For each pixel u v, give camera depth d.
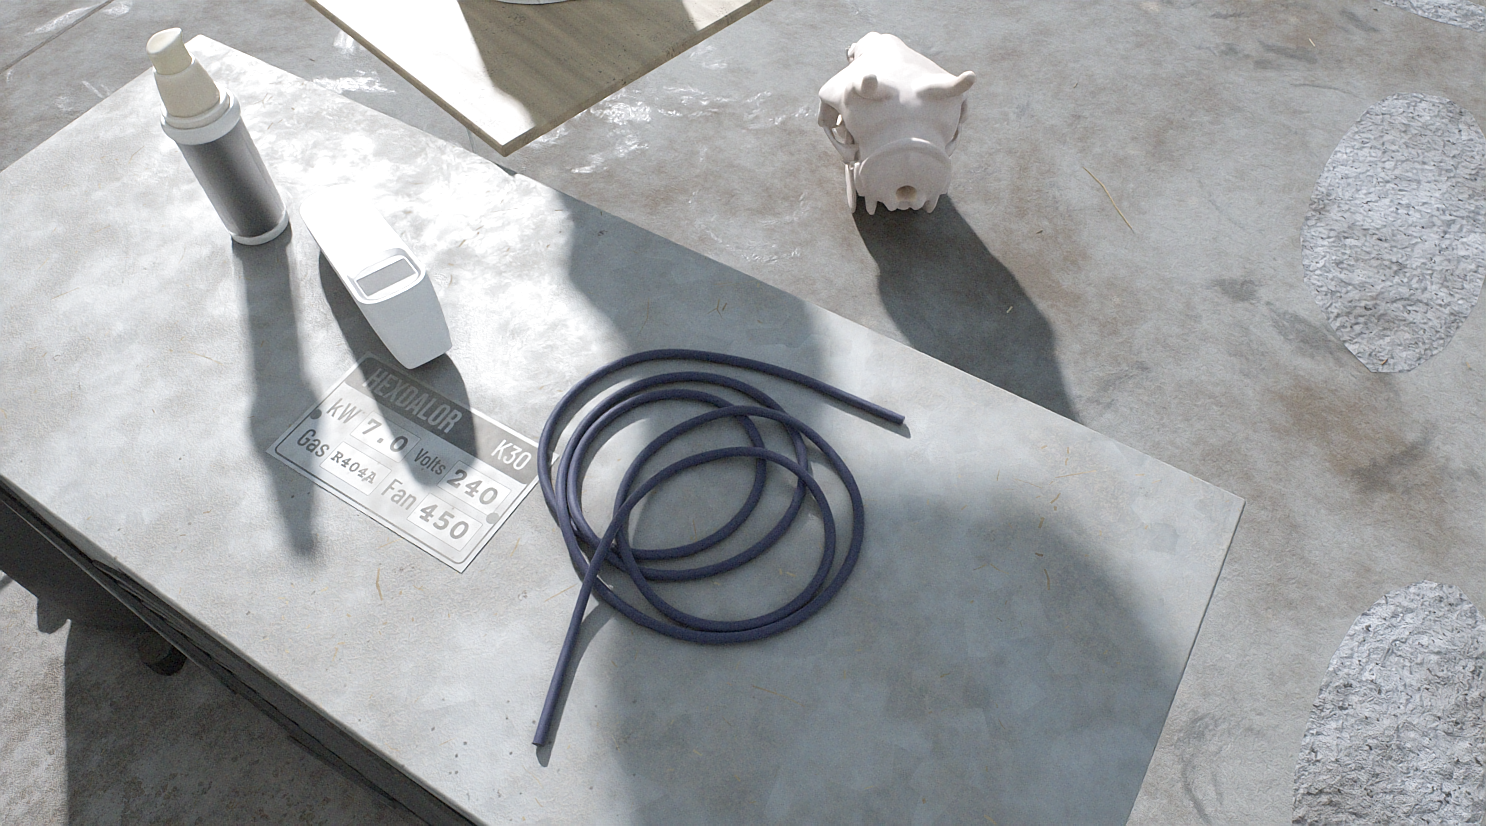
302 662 0.452
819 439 0.512
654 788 0.421
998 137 1.761
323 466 0.511
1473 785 1.126
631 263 0.590
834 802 0.418
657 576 0.472
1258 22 1.965
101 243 0.602
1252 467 1.375
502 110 0.653
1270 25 1.960
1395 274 1.576
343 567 0.479
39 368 0.548
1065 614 0.465
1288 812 1.114
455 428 0.524
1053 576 0.476
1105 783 0.421
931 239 1.620
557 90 0.665
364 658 0.453
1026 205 1.665
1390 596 1.263
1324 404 1.435
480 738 0.433
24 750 1.017
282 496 0.501
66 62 1.904
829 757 0.428
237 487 0.504
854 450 0.516
